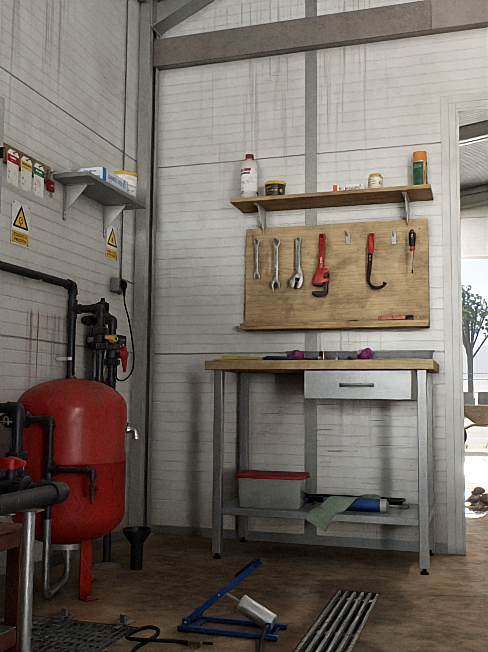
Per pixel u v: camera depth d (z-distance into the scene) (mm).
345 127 3677
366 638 2166
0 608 2437
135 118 3856
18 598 1798
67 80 3212
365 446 3509
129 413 3725
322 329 3580
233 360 3221
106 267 3521
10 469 1671
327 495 3453
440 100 3549
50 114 3077
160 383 3850
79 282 3277
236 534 3654
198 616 2318
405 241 3509
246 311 3713
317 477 3563
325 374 3128
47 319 3026
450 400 3410
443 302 3461
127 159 3757
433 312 3470
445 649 2077
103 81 3527
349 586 2760
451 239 3473
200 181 3884
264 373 3689
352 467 3518
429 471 3340
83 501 2514
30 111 2937
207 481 3725
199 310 3821
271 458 3638
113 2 3641
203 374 3783
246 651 2047
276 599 2574
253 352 3715
